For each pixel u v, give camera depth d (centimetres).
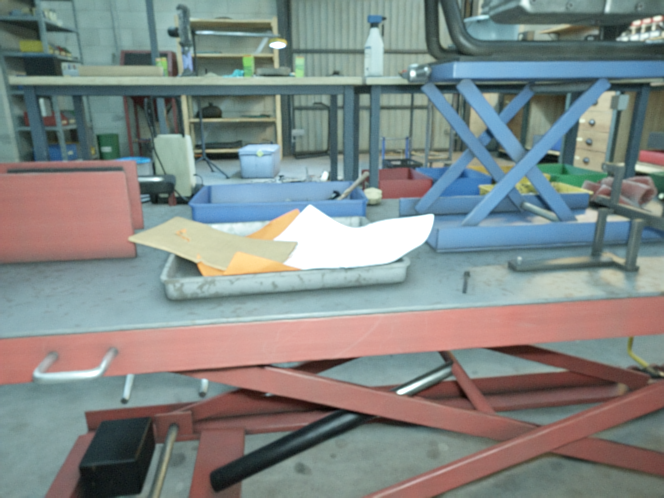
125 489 96.7
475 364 146.4
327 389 70.0
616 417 74.1
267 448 93.1
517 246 75.5
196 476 98.7
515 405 122.5
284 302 56.7
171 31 468.9
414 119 689.1
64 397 131.9
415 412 73.3
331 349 55.5
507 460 73.7
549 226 75.2
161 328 52.0
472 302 56.4
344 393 70.6
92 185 69.1
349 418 92.1
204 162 606.1
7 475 105.0
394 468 105.8
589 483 101.6
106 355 50.3
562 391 127.8
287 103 654.4
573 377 129.1
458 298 57.5
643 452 81.8
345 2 633.1
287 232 80.8
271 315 53.4
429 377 93.0
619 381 122.8
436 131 698.8
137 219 84.6
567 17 74.6
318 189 107.1
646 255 72.4
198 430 113.7
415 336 56.5
